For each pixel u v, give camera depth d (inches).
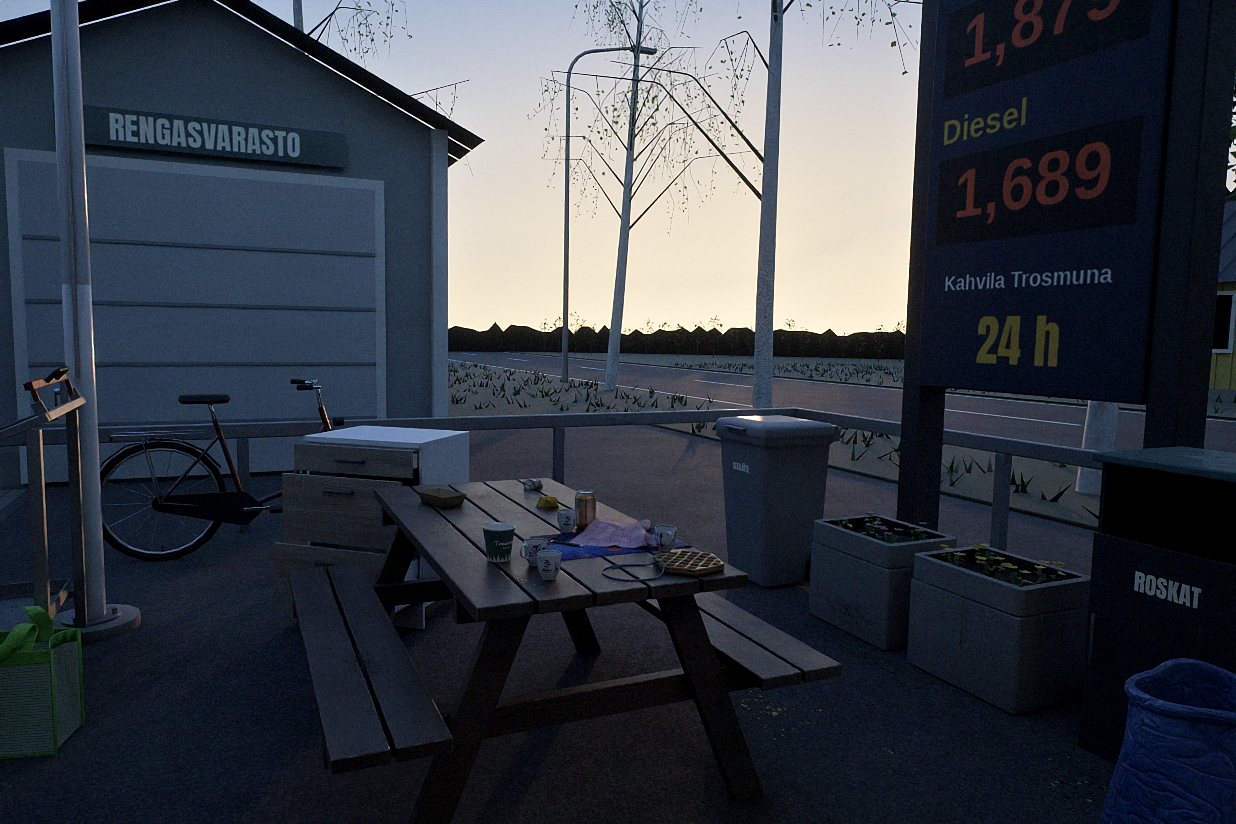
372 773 97.94
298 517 142.80
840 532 147.55
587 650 135.47
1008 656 115.79
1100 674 104.26
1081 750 106.23
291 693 119.00
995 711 116.95
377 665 87.67
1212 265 117.84
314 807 90.80
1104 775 100.21
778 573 171.61
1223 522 106.20
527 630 145.61
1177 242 117.15
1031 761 103.25
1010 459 203.76
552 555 82.11
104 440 196.92
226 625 145.63
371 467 141.37
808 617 154.74
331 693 80.77
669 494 270.95
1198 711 68.41
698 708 90.73
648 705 88.71
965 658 122.69
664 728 110.30
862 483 297.17
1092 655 103.65
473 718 79.03
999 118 142.76
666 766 100.62
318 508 141.41
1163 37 117.44
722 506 253.41
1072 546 211.31
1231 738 67.17
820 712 115.75
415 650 135.70
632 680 88.24
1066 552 205.24
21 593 133.80
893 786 96.98
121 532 209.61
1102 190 126.20
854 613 144.69
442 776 78.29
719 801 93.27
